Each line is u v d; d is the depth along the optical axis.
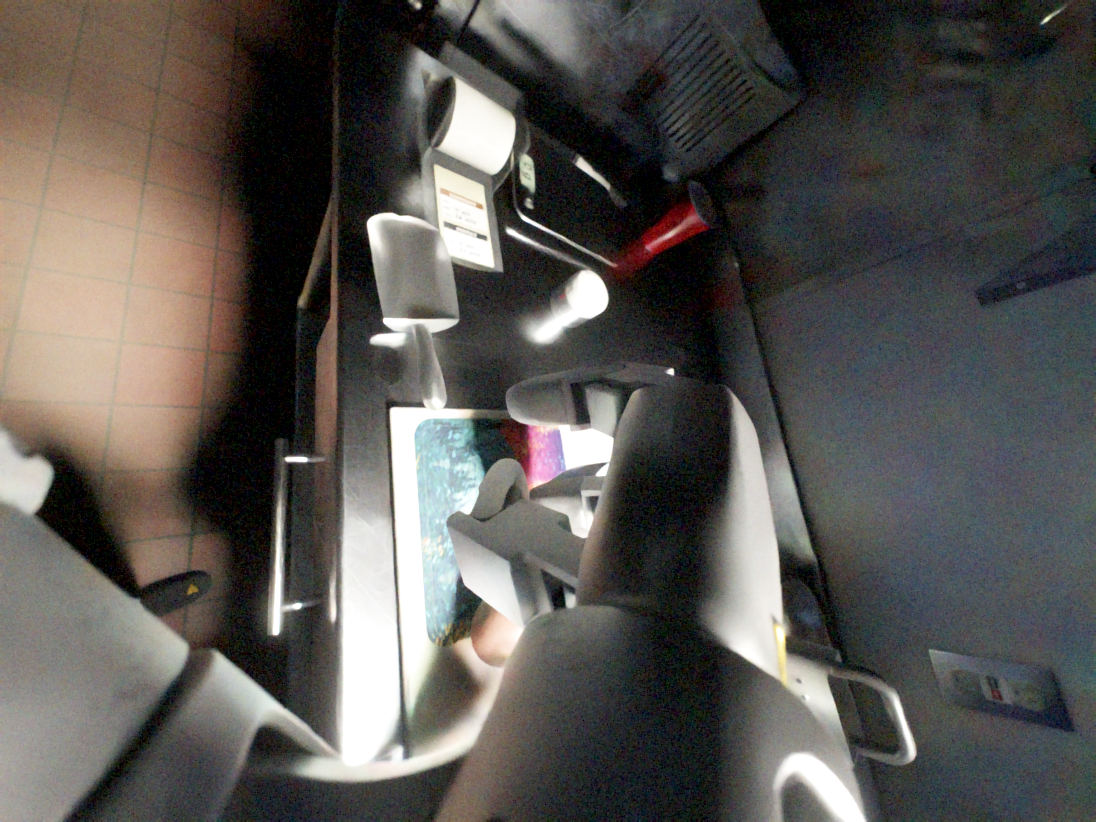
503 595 0.110
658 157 0.782
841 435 0.656
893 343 0.609
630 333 0.636
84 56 0.977
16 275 0.811
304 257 1.199
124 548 0.810
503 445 0.401
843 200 0.670
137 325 0.913
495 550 0.105
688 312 0.797
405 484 0.328
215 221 1.070
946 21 0.578
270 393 1.049
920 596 0.571
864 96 0.654
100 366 0.856
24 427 0.767
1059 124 0.492
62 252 0.863
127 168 0.976
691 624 0.061
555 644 0.057
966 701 0.526
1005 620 0.507
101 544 0.792
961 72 0.564
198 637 0.846
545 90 0.624
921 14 0.601
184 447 0.911
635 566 0.071
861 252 0.647
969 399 0.542
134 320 0.912
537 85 0.614
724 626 0.061
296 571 0.812
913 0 0.609
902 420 0.596
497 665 0.295
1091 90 0.473
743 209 0.806
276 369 1.073
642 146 0.752
